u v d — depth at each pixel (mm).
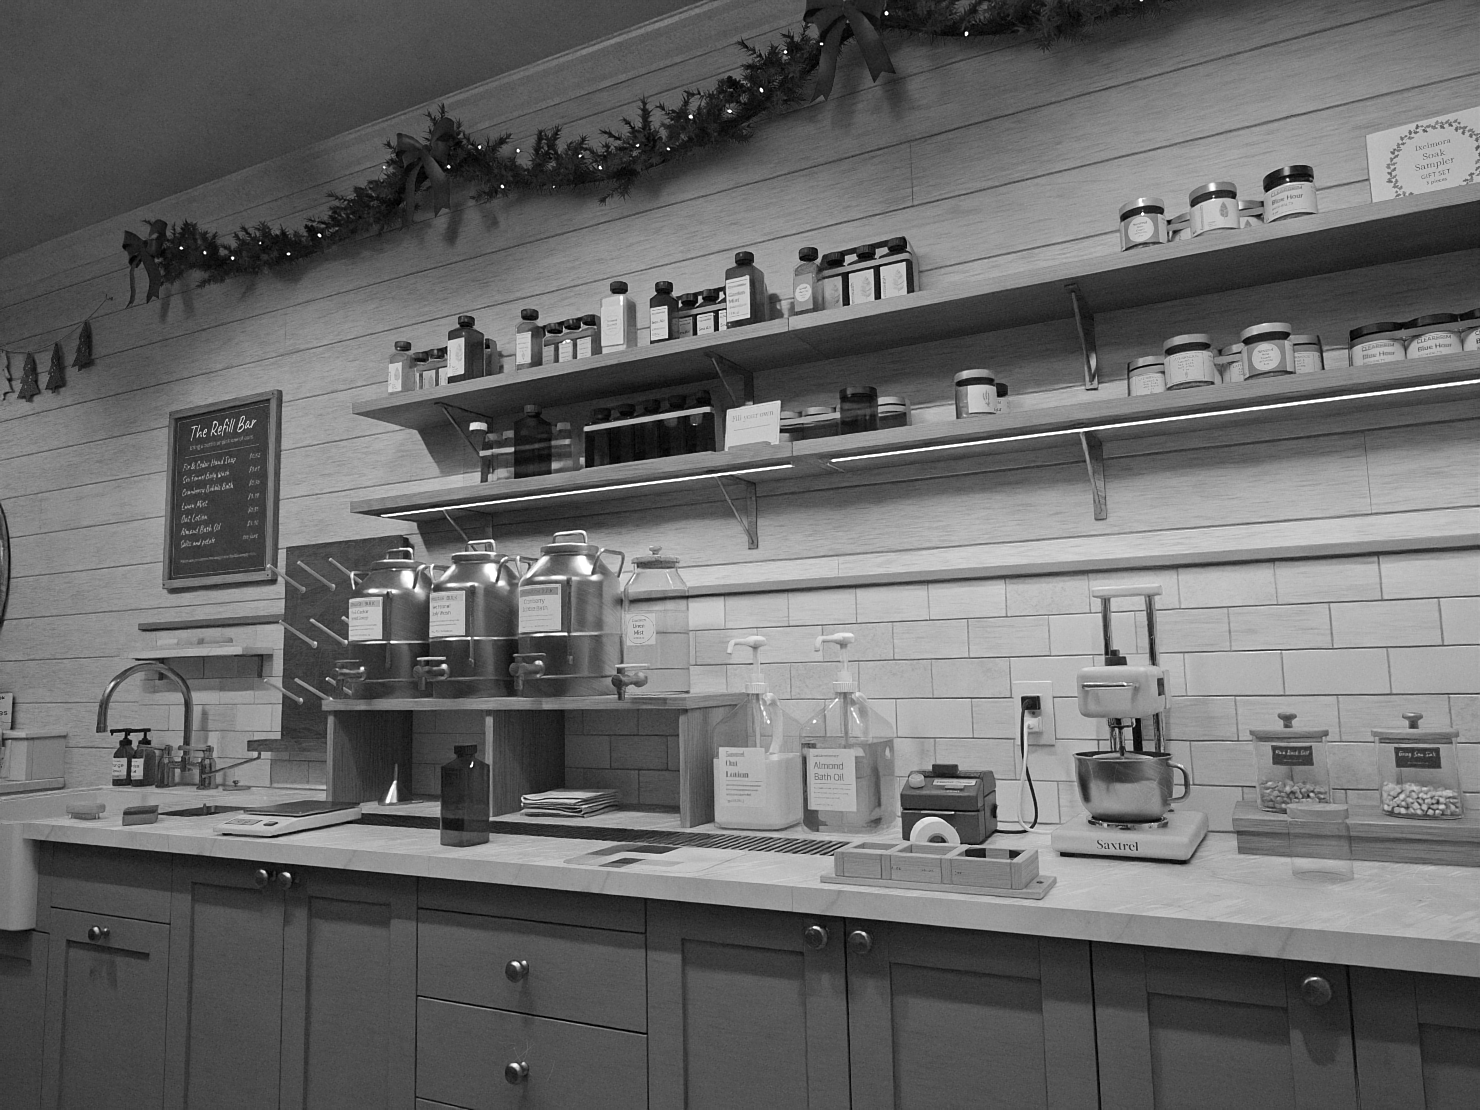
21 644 3450
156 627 3062
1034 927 1236
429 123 2729
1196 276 1734
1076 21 1888
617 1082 1524
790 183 2239
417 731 2562
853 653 2045
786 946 1420
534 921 1628
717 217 2318
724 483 2206
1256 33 1826
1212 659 1744
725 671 2175
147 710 3065
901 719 1987
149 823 2137
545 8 2328
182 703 2993
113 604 3233
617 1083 1524
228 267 2984
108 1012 2101
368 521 2744
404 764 2535
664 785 2219
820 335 1996
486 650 2198
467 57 2505
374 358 2790
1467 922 1113
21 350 3616
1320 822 1479
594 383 2290
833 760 1780
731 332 2023
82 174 3034
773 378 2215
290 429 2922
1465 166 1533
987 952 1294
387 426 2743
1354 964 1084
